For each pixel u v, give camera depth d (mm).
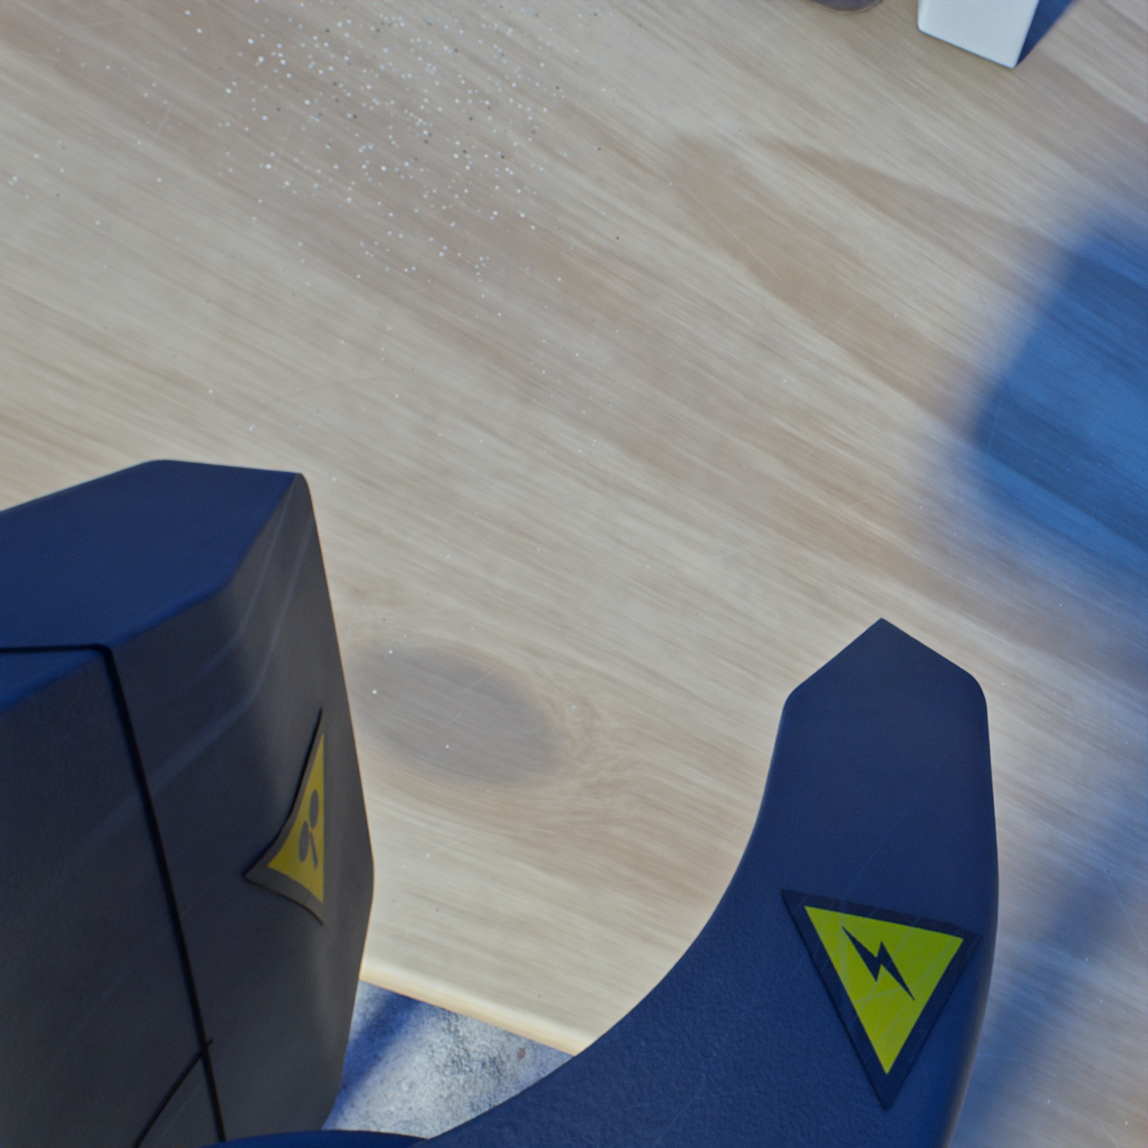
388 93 332
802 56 399
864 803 98
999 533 365
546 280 331
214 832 106
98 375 280
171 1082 110
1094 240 426
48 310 282
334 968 137
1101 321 414
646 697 301
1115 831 344
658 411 331
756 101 384
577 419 321
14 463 269
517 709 288
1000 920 319
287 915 120
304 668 121
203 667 99
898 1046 78
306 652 121
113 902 96
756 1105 72
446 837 272
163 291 292
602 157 353
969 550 358
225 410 287
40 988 91
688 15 384
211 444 284
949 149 412
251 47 321
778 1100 73
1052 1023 315
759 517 332
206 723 101
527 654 293
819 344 362
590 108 357
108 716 90
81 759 89
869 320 373
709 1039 75
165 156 303
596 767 290
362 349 304
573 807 285
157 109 306
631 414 327
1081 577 372
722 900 83
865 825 95
